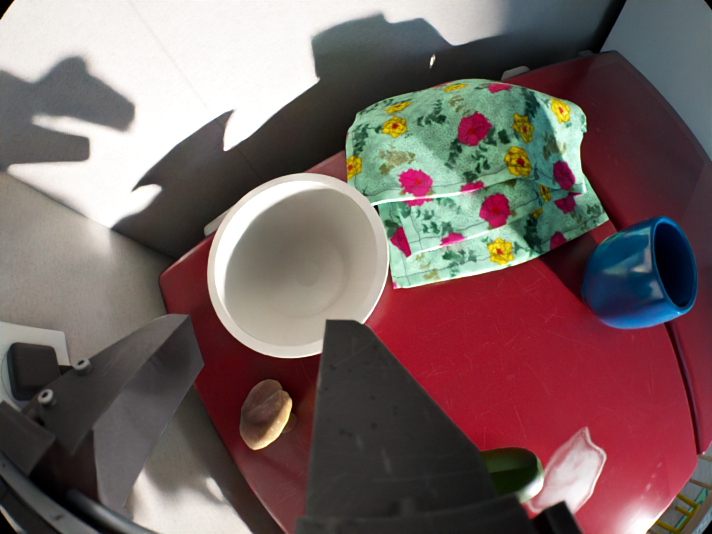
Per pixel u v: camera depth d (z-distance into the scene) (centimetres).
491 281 20.9
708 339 14.8
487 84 19.3
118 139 18.5
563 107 17.3
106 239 24.5
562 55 42.3
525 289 20.4
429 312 20.9
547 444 16.6
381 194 22.1
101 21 8.7
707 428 11.3
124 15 9.7
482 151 19.8
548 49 38.7
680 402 14.1
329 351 7.9
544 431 17.0
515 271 20.8
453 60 33.9
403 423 5.3
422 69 33.3
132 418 5.3
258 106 26.5
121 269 25.4
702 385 13.5
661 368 15.9
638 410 15.4
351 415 5.6
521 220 20.5
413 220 21.5
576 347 18.5
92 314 18.1
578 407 17.0
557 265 20.5
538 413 17.6
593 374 17.5
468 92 19.8
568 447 16.1
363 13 21.5
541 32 33.0
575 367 18.0
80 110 13.2
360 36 24.3
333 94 30.7
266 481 18.3
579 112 17.0
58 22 5.8
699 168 20.3
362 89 32.2
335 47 24.4
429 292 21.2
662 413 14.5
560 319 19.3
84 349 15.3
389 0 20.9
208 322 22.5
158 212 30.0
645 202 20.6
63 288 15.5
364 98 34.0
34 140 11.0
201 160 28.1
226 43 17.8
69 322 14.9
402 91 36.0
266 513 22.6
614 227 20.7
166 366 7.6
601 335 18.3
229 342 21.9
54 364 9.9
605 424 16.0
